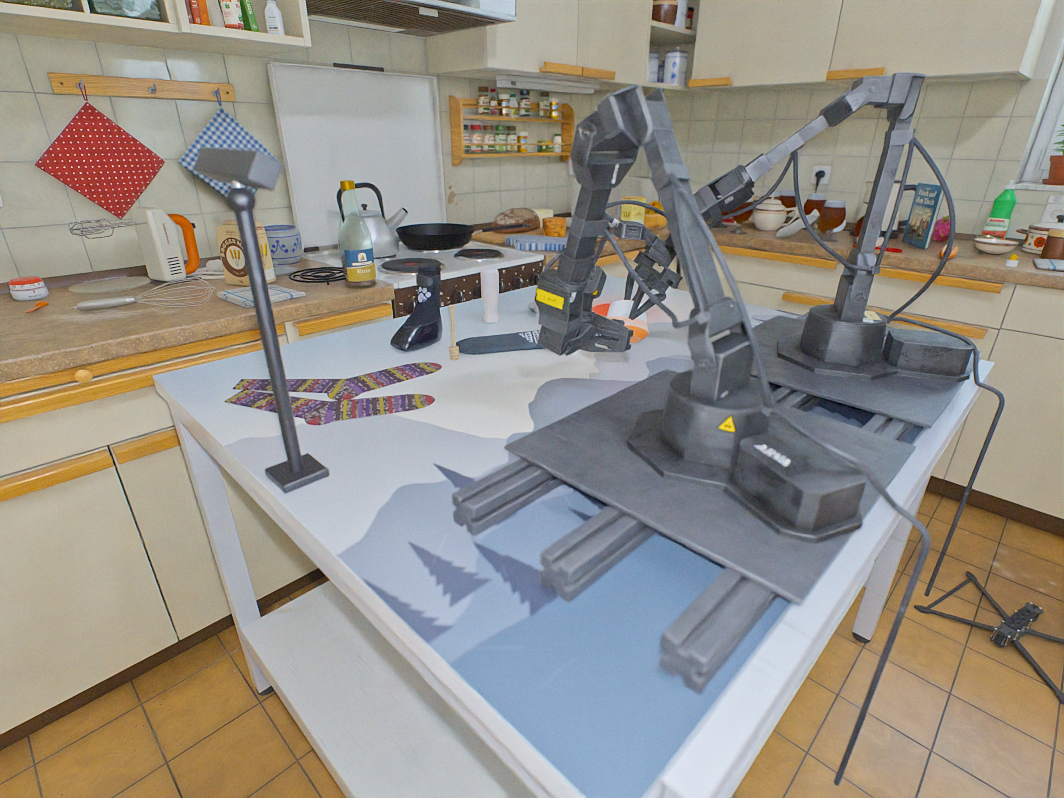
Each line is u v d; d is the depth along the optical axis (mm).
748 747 441
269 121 1718
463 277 1692
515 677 465
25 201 1383
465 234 1953
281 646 1221
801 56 2222
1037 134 2204
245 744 1262
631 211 2233
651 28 2437
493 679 463
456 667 473
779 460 589
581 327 887
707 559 598
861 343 946
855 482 553
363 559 593
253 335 1302
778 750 1260
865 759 1244
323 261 1774
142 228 1429
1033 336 1788
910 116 838
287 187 1813
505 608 533
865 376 927
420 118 2038
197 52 1540
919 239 2109
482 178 2361
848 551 616
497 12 1645
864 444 732
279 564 1534
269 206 1791
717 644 448
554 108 2470
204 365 1085
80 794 1163
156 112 1515
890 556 1408
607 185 719
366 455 786
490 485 655
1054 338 1755
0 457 1038
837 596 555
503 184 2451
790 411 819
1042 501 1901
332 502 684
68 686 1240
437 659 488
